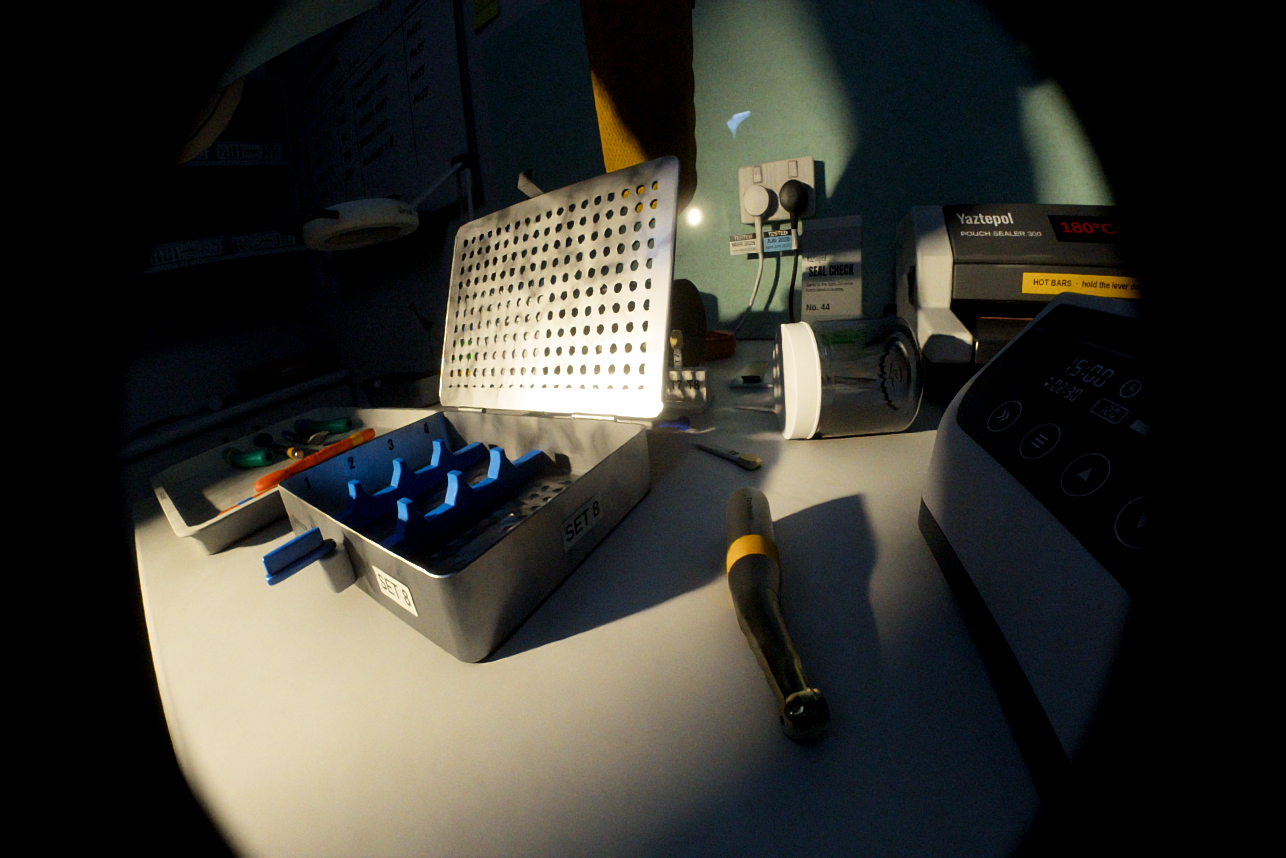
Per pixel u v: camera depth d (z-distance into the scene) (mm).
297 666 136
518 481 264
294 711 117
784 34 511
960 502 128
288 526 251
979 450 122
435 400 535
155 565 213
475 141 831
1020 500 96
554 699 121
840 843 74
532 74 717
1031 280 297
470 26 750
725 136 601
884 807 78
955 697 97
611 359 248
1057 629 73
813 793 85
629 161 351
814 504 202
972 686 98
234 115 1179
